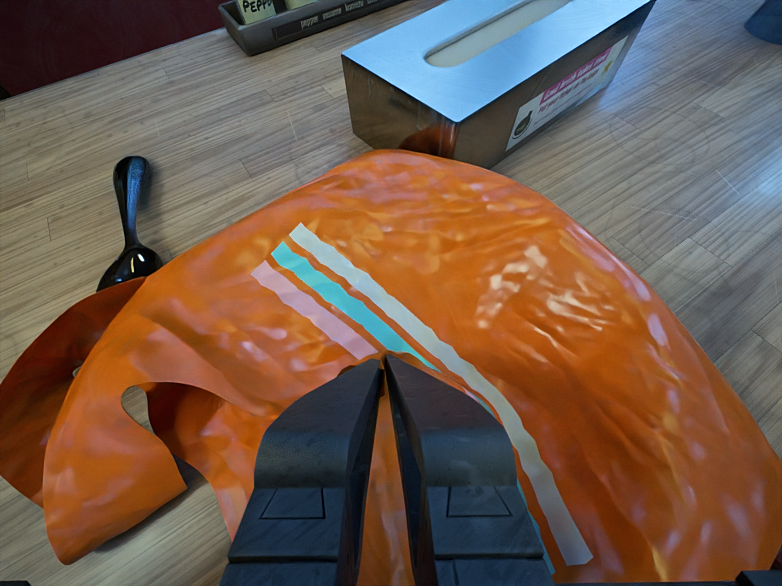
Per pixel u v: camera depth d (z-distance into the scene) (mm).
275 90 350
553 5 278
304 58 379
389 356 135
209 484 171
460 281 187
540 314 174
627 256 225
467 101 209
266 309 169
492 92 212
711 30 362
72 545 141
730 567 105
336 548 55
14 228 270
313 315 173
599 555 115
